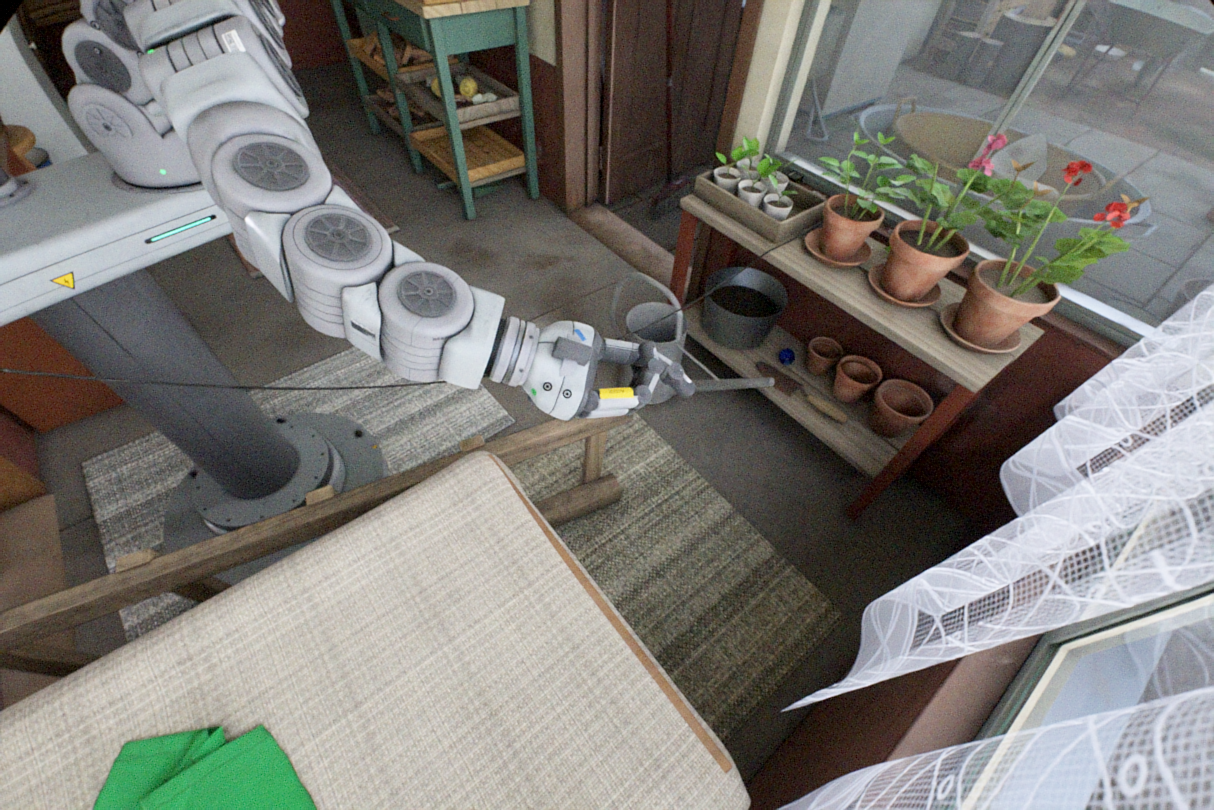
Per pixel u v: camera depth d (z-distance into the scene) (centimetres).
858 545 139.5
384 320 38.2
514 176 260.7
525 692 64.5
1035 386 116.5
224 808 54.7
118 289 80.3
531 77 211.7
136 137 70.2
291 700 62.7
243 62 39.9
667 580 130.2
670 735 62.0
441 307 38.6
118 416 154.4
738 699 113.7
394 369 43.1
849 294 112.6
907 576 134.5
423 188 248.8
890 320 107.6
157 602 120.6
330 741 60.2
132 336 84.6
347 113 299.4
